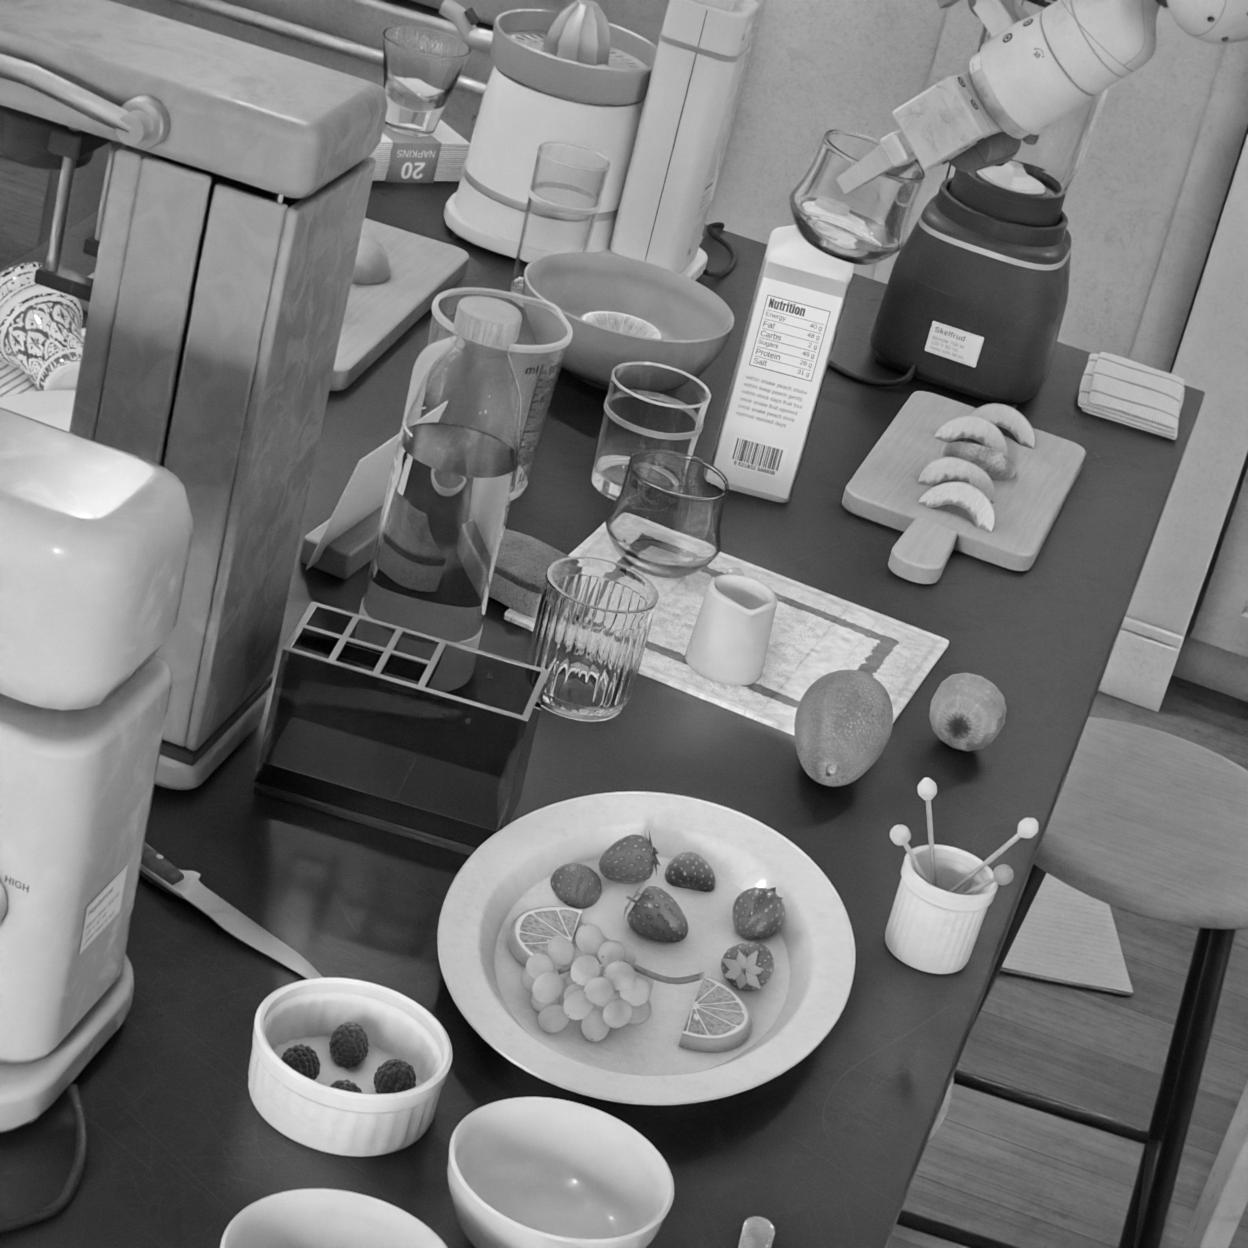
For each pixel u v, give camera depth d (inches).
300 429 73.33
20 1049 61.07
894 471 101.65
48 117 68.59
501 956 71.19
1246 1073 143.53
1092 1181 132.73
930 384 111.70
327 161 67.90
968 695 85.26
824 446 104.04
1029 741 87.95
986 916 78.54
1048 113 82.01
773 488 98.63
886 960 75.51
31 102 68.45
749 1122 68.04
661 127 110.94
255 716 77.49
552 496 95.29
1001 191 108.91
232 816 74.41
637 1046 69.22
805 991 71.96
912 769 84.77
